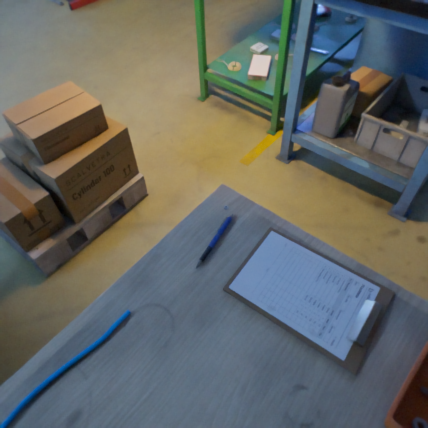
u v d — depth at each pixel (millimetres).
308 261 717
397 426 523
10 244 1810
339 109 1798
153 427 563
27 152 1581
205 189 2001
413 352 619
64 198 1576
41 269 1657
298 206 1913
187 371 608
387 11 1350
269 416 567
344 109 1814
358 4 1395
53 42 2963
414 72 1998
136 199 1928
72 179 1561
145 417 571
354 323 642
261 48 2416
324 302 667
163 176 2068
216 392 588
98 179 1678
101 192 1732
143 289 697
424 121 1902
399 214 1842
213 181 2035
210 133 2276
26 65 2773
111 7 3298
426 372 598
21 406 581
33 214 1542
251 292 681
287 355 618
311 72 2285
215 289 692
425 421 552
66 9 3287
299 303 667
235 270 715
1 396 598
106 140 1618
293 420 564
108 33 3034
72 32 3052
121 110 2435
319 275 699
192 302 678
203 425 563
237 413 571
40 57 2836
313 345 623
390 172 1776
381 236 1789
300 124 2010
